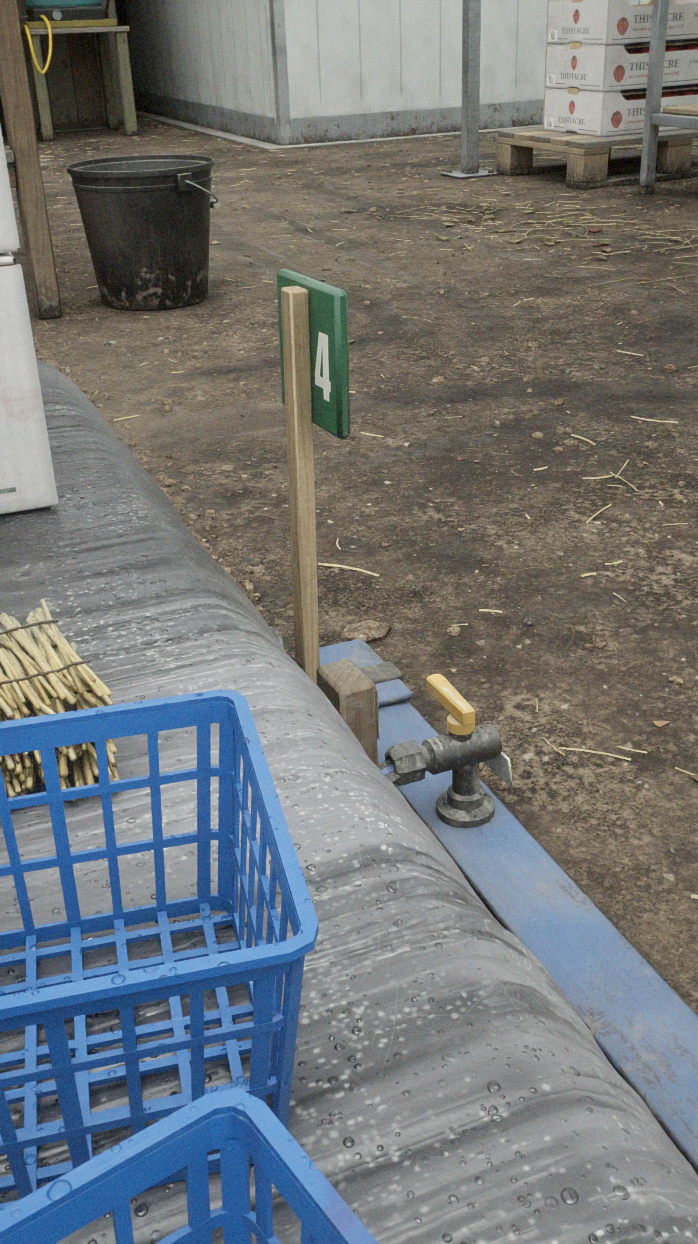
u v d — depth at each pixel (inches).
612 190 143.70
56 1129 9.71
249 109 214.40
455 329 86.56
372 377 76.28
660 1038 26.48
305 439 34.17
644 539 51.95
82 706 15.91
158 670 18.43
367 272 106.22
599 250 111.35
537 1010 12.47
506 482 58.74
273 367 79.41
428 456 62.60
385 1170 10.47
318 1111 11.04
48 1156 10.78
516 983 12.72
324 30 198.65
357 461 62.32
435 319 89.58
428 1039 11.78
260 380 76.57
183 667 18.47
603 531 52.89
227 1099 7.95
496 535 52.97
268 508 56.79
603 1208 10.11
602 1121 10.94
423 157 182.69
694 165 161.88
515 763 37.06
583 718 39.22
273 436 66.48
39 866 12.79
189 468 62.24
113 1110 10.94
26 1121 10.86
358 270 107.15
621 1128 11.04
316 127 204.11
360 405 71.10
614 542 51.77
